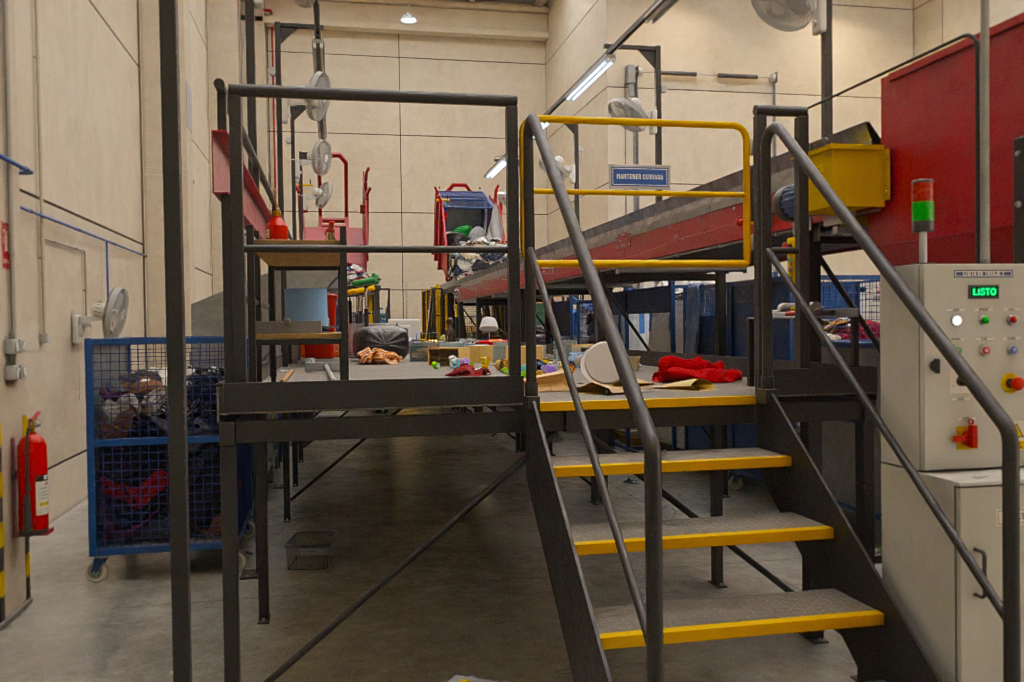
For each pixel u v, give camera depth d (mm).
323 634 3064
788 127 19427
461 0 23250
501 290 11031
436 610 4476
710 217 4935
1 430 4330
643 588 4800
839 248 5518
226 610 2981
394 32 22732
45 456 4489
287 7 22069
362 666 3750
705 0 18992
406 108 23005
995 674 2372
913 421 2521
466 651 3906
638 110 8548
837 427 6130
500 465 9109
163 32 2171
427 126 23122
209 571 5262
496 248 3155
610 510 2215
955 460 2497
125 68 9382
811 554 2978
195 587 4939
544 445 2889
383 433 3082
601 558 5428
